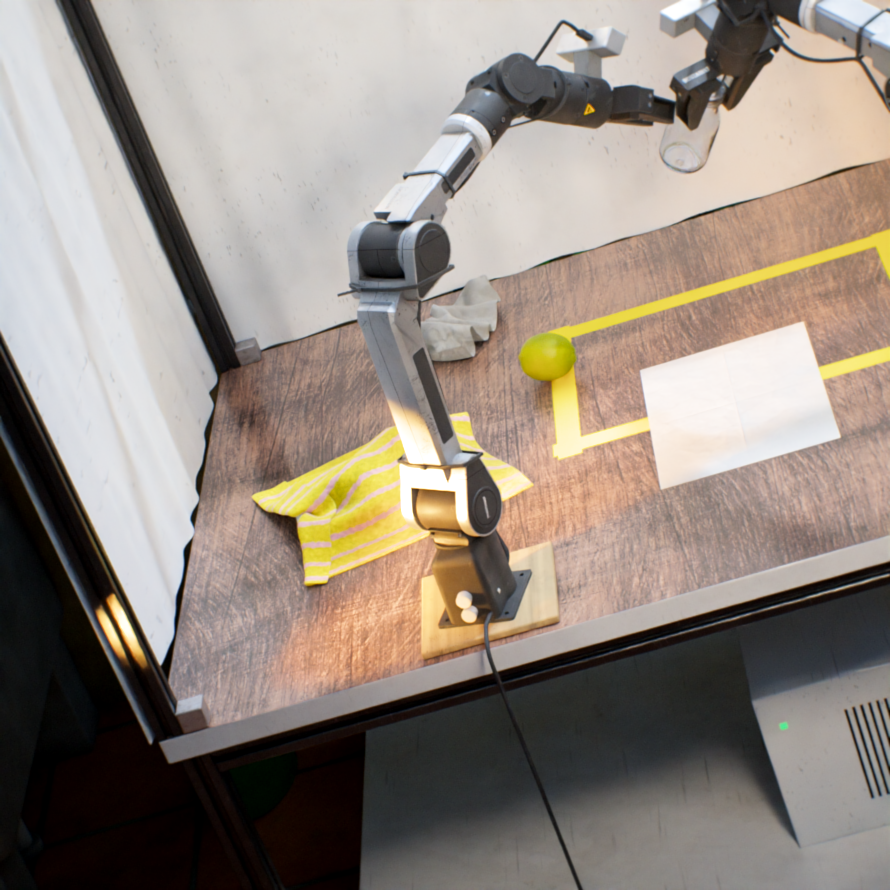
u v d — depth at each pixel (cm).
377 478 278.8
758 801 306.4
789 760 289.1
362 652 256.0
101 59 309.6
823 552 243.0
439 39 311.2
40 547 410.9
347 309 331.5
